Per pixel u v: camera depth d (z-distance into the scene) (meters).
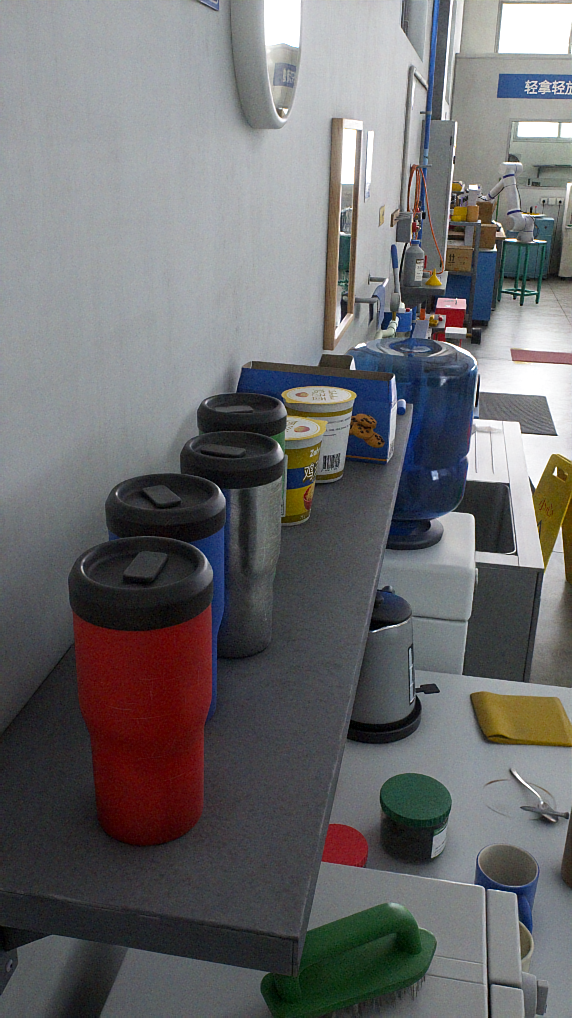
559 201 12.713
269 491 0.711
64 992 0.833
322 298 2.056
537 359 7.983
